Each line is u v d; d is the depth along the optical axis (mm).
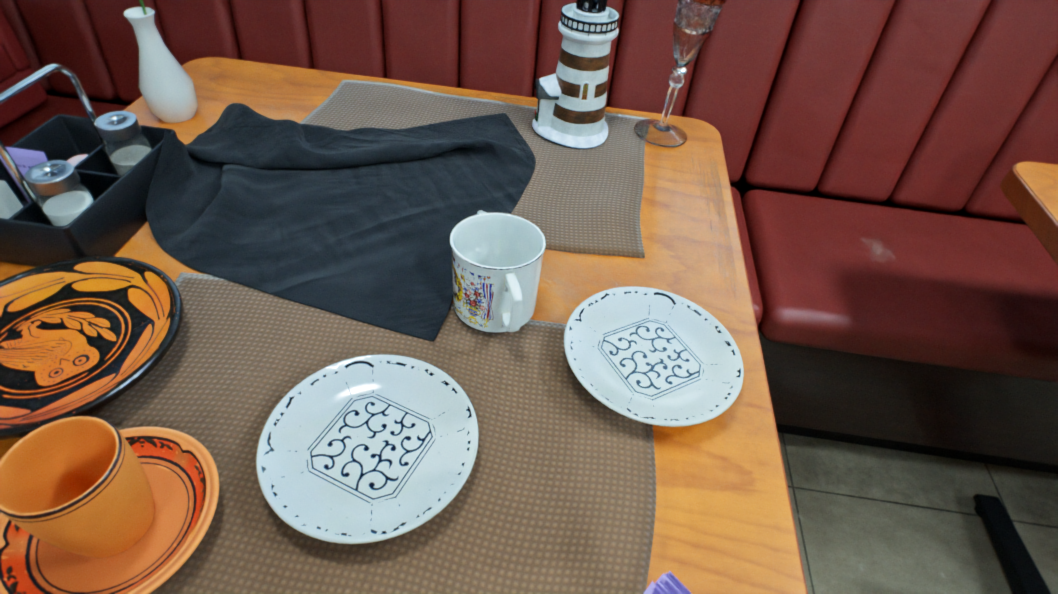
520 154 723
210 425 438
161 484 395
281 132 674
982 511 1236
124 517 342
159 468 403
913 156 1208
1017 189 784
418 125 763
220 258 563
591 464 437
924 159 1197
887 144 1186
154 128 619
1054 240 713
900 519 1240
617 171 717
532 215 645
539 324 532
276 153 663
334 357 491
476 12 1127
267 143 675
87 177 567
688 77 1158
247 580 364
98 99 1451
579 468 434
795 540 410
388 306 532
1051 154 1160
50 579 350
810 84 1134
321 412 439
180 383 462
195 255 560
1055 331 1014
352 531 372
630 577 382
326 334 507
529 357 504
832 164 1231
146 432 408
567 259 602
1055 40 1042
